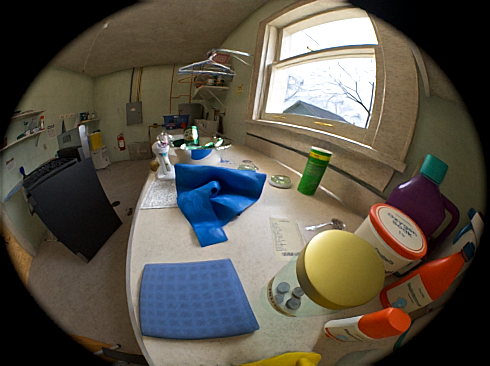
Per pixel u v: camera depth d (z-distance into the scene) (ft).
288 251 0.813
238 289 0.539
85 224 2.310
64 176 1.607
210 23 1.830
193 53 4.832
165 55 4.431
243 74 2.934
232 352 0.225
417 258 0.216
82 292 1.210
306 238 0.922
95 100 5.212
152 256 0.663
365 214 1.138
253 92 2.643
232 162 2.187
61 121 2.744
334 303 0.170
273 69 2.095
